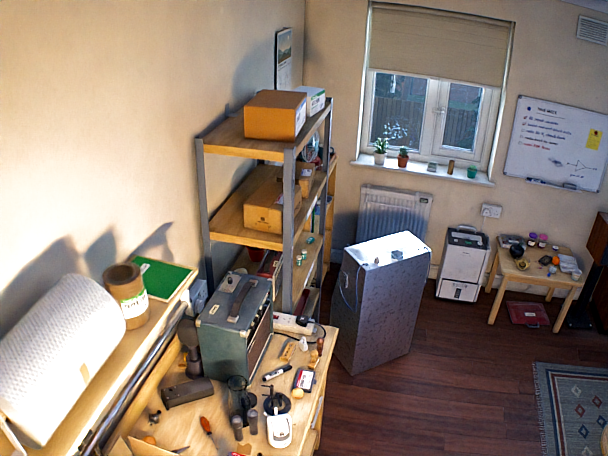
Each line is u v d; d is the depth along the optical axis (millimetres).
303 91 2043
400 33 2991
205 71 1722
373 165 3388
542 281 3005
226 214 2027
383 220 3521
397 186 3460
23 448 788
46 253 1018
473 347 3082
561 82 2746
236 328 1514
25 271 948
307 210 2080
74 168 1081
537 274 2989
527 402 2629
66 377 807
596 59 2587
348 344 2813
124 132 1277
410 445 2405
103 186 1222
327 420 2564
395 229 3534
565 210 3187
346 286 2632
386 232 3566
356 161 3435
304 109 1871
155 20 1300
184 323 1576
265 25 2273
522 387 2741
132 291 1095
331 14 2940
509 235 3416
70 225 1101
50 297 903
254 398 1595
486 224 3423
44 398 742
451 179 3282
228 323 1532
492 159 3218
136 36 1225
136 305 1114
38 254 989
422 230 3480
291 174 1680
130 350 1080
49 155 978
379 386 2793
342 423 2546
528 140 3007
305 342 1817
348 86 3173
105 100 1155
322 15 2958
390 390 2765
